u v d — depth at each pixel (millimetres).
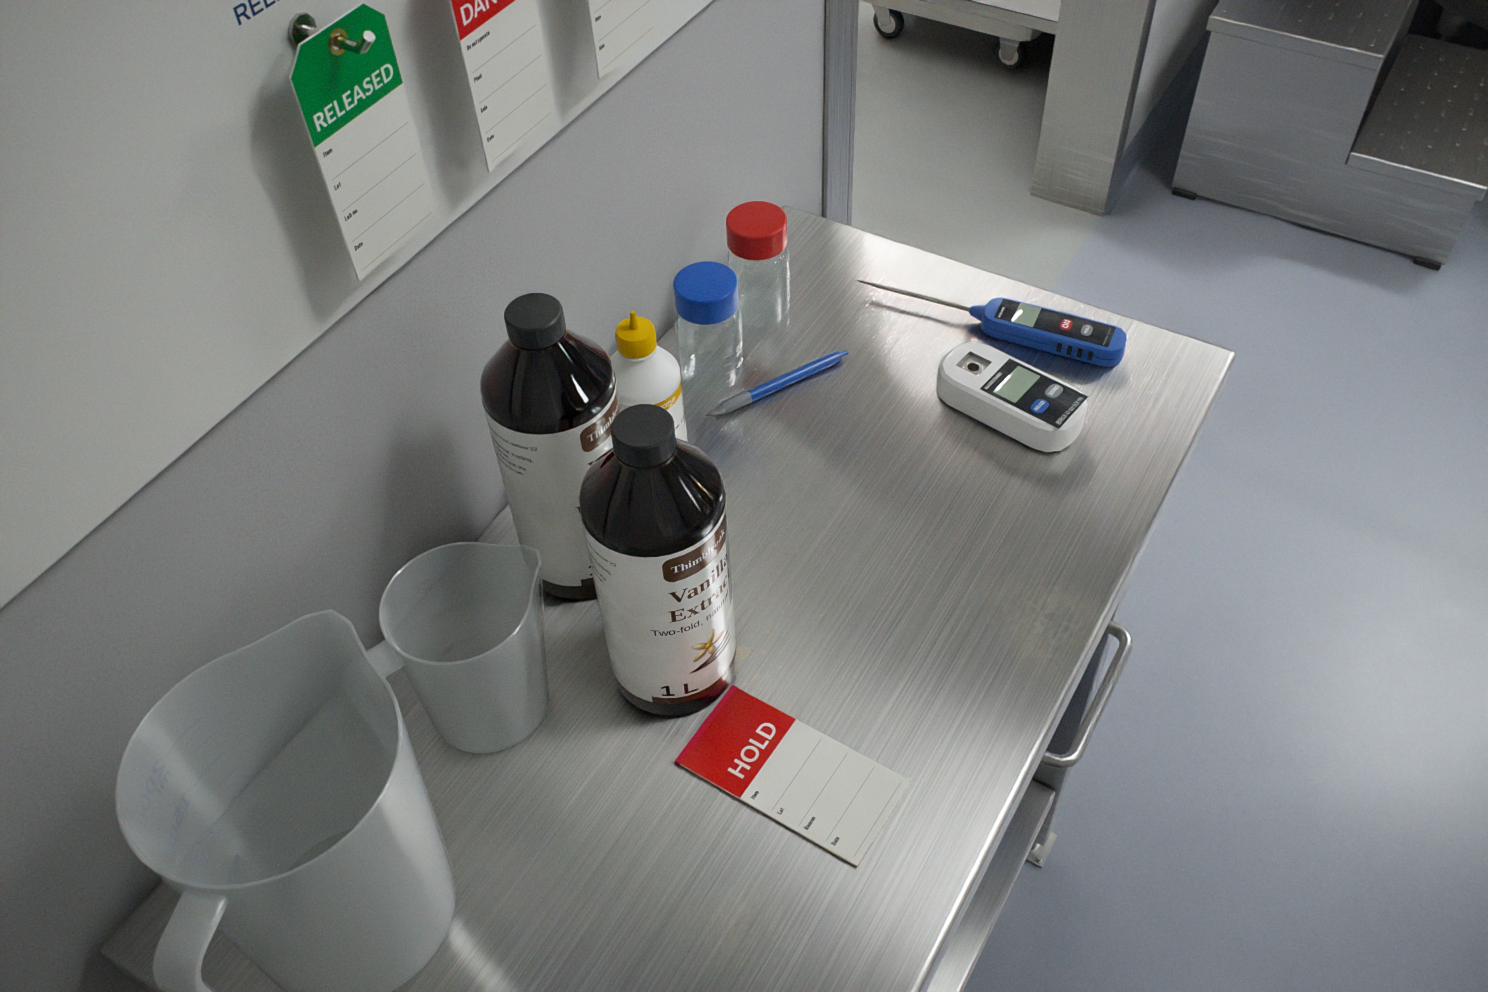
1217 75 2514
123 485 676
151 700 770
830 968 770
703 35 1040
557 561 919
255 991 772
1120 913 1709
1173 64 2776
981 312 1129
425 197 759
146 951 790
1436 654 1959
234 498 768
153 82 603
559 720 888
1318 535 2117
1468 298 2486
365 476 869
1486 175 2412
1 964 743
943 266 1195
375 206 725
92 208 599
